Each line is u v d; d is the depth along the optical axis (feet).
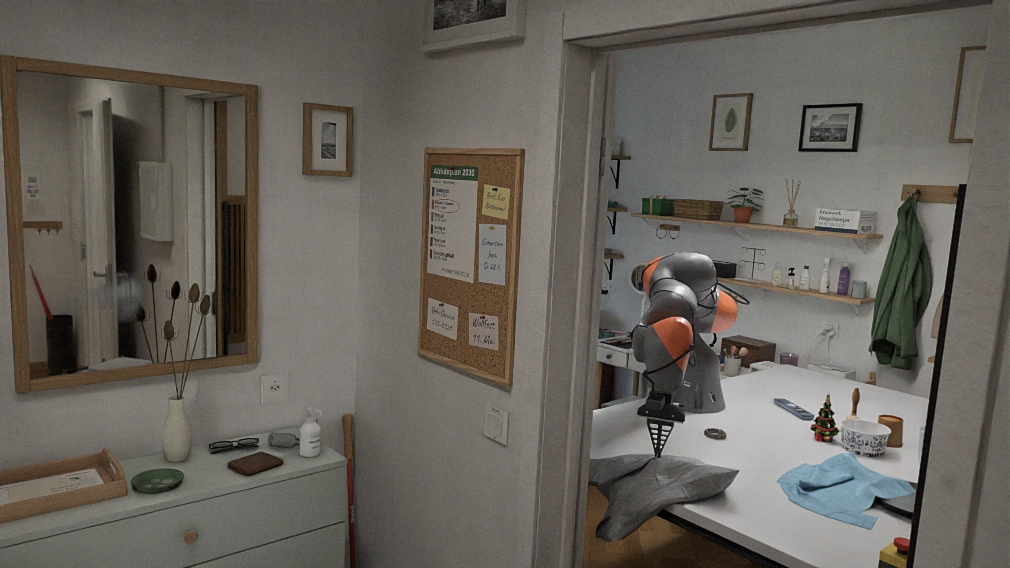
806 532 5.873
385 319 7.443
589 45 5.377
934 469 3.557
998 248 3.302
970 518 3.481
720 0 4.295
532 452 5.781
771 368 11.180
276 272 7.232
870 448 7.614
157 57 6.269
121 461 6.452
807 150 12.776
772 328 13.576
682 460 6.561
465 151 6.203
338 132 7.368
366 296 7.708
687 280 7.583
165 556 5.808
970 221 3.380
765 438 8.034
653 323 7.016
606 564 11.006
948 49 11.118
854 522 6.078
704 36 4.745
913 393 11.775
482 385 6.293
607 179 5.956
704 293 7.872
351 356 7.915
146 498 5.777
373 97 7.376
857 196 12.269
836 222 11.933
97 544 5.467
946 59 11.146
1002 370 3.357
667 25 4.624
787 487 6.693
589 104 5.532
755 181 13.669
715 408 8.840
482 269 6.135
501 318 5.988
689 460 7.071
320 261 7.520
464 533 6.615
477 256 6.181
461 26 6.121
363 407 7.891
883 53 11.829
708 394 8.830
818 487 6.730
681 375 6.632
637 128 15.694
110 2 5.986
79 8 5.853
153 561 5.753
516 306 5.888
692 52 14.547
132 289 6.359
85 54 5.925
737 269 14.060
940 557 3.559
